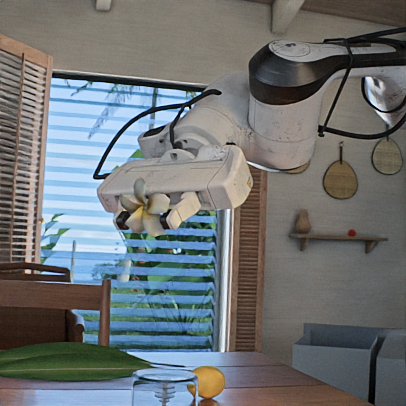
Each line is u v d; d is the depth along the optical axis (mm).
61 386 985
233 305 3803
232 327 3793
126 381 1054
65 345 1184
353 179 4203
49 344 1182
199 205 692
